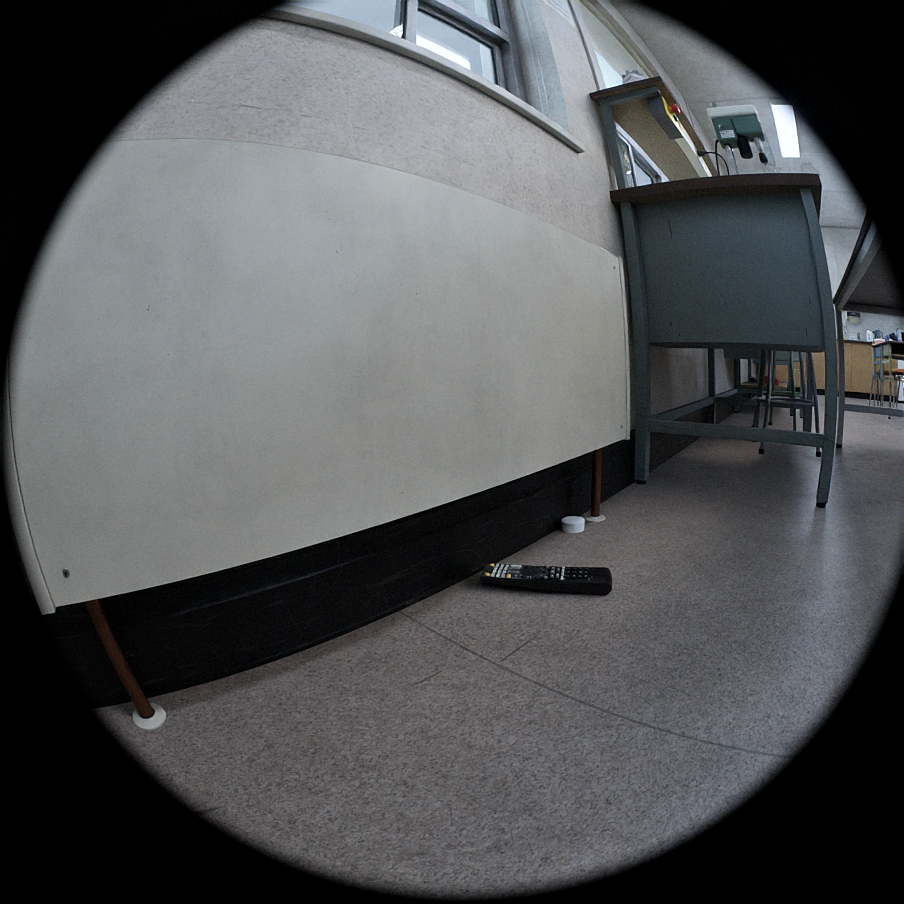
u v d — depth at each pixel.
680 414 1.465
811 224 0.678
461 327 0.526
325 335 0.395
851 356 4.162
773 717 0.264
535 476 0.844
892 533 0.523
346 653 0.495
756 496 0.964
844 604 0.394
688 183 0.899
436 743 0.338
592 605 0.591
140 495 0.272
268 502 0.364
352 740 0.335
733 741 0.258
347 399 0.420
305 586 0.498
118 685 0.290
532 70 0.940
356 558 0.557
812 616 0.406
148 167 0.228
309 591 0.503
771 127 2.377
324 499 0.408
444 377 0.512
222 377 0.324
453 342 0.518
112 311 0.238
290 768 0.280
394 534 0.604
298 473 0.386
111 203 0.212
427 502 0.507
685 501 1.010
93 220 0.203
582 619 0.556
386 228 0.431
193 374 0.303
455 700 0.407
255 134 0.389
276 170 0.326
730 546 0.707
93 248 0.211
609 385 0.836
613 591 0.623
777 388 2.602
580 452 0.764
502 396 0.592
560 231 0.680
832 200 3.305
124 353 0.253
